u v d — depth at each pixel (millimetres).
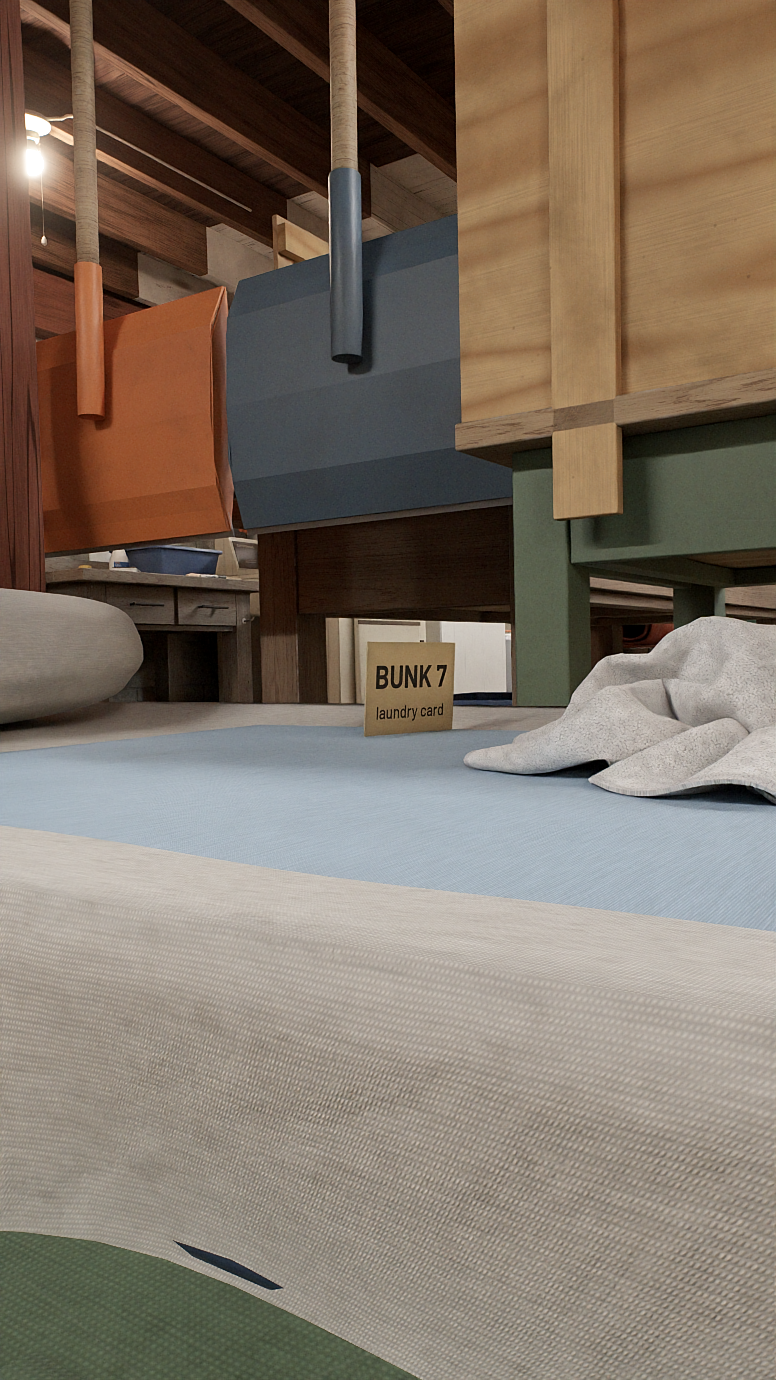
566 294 868
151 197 3701
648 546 884
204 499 1407
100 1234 214
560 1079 130
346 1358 177
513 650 1486
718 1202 123
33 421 1450
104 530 1536
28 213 1446
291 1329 185
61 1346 181
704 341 820
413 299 1192
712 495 851
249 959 157
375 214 3497
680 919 202
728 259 807
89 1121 202
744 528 838
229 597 3953
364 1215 164
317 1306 184
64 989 189
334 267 1204
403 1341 171
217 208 3417
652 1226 130
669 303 834
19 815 340
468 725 744
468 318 939
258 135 2983
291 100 3087
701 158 816
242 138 2942
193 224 3887
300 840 291
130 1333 184
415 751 569
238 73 2912
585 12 850
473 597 1527
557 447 879
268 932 153
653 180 838
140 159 3131
